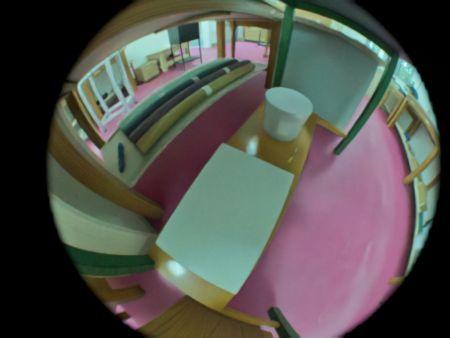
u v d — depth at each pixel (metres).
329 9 0.145
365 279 0.320
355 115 1.117
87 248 0.104
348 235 0.516
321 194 0.648
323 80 0.651
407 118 0.885
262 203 0.381
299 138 0.575
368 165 0.763
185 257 0.288
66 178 0.093
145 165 0.435
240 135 0.568
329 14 0.175
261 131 0.584
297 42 0.528
